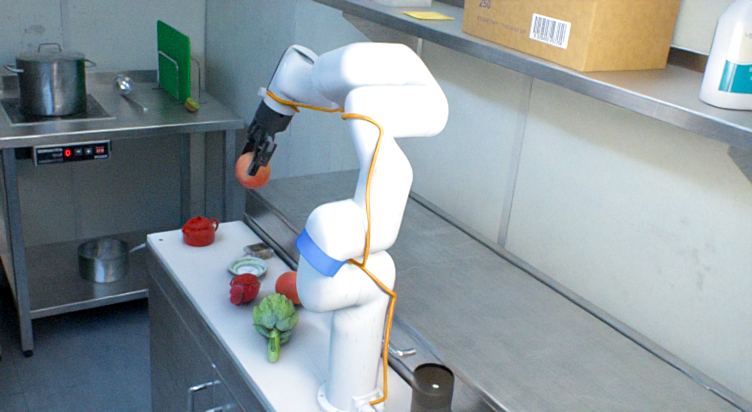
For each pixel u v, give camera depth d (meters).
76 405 2.706
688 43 1.392
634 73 1.310
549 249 1.771
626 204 1.562
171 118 2.934
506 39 1.441
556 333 1.507
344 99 1.423
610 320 1.565
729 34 1.086
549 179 1.741
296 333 1.636
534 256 1.818
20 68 2.769
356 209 1.219
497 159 1.886
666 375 1.401
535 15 1.363
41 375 2.847
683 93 1.193
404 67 1.278
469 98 1.948
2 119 2.748
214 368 1.677
